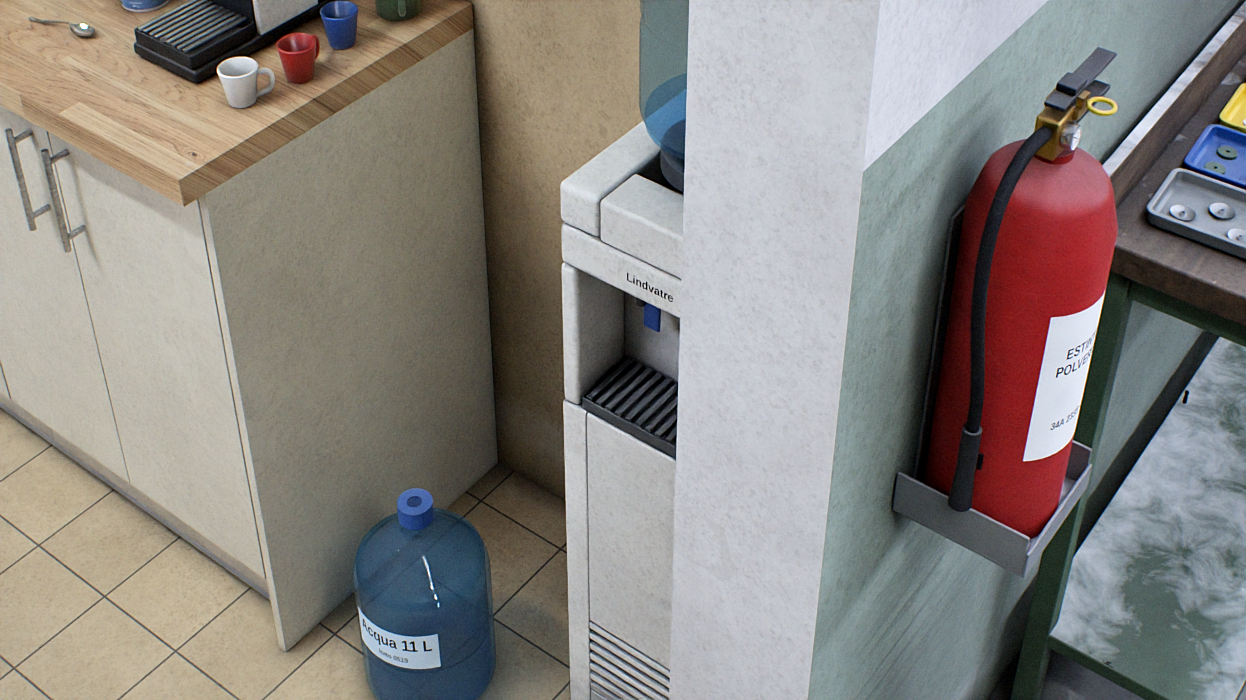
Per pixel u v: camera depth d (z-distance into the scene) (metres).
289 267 2.393
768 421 1.657
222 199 2.225
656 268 2.013
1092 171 1.576
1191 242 2.056
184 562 2.893
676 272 1.987
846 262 1.486
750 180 1.515
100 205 2.404
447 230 2.692
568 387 2.238
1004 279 1.592
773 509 1.717
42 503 3.008
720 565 1.822
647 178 2.099
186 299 2.370
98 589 2.842
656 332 2.241
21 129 2.454
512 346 2.894
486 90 2.611
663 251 1.984
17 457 3.104
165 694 2.664
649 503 2.243
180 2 2.536
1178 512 2.702
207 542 2.884
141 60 2.393
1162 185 2.116
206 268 2.288
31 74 2.362
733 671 1.902
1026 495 1.744
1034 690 2.570
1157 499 2.726
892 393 1.704
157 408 2.606
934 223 1.626
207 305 2.337
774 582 1.774
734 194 1.537
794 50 1.409
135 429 2.699
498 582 2.859
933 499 1.786
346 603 2.820
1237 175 2.170
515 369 2.921
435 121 2.560
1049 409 1.674
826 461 1.630
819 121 1.428
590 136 2.506
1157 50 2.113
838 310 1.521
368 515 2.794
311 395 2.544
